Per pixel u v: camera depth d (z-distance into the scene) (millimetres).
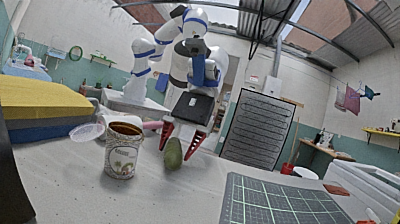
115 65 3220
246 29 2263
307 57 2137
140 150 255
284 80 2325
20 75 238
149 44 763
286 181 252
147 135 349
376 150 486
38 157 86
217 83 307
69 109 173
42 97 129
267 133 989
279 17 1510
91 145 191
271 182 239
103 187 119
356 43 893
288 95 2290
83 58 2213
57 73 1694
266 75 2424
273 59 2398
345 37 1000
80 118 207
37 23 935
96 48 2459
